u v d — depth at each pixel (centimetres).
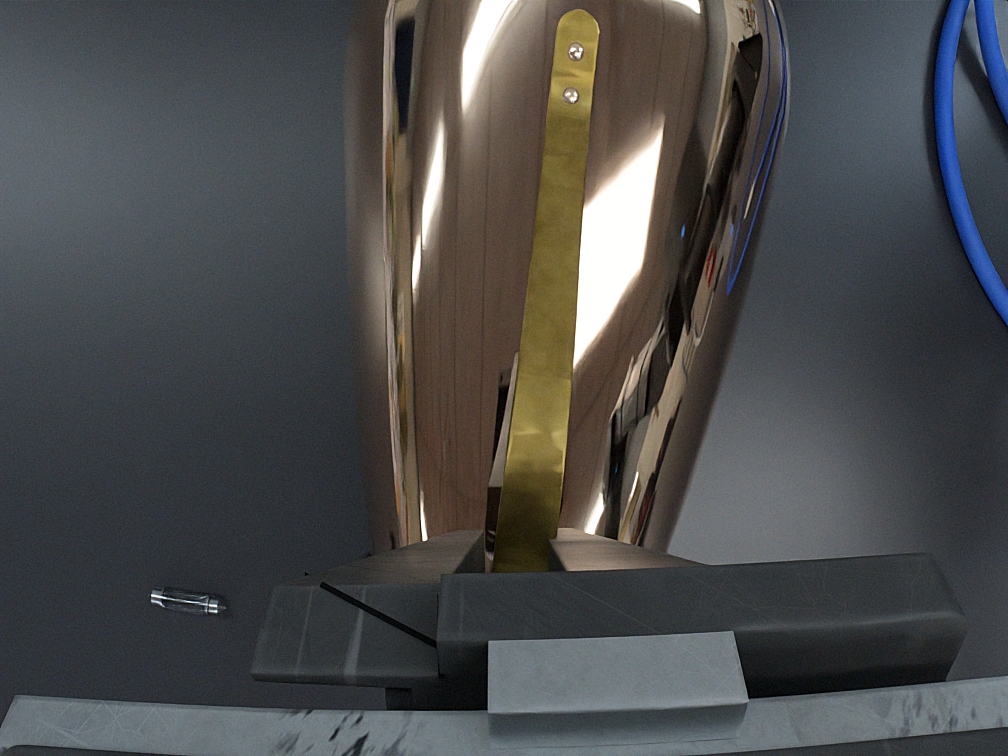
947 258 31.4
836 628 6.9
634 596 7.2
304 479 31.1
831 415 31.3
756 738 6.6
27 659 30.9
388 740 6.8
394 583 8.1
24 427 31.1
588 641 6.9
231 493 31.1
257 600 31.0
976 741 6.4
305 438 31.2
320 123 31.5
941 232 31.5
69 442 31.1
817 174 31.5
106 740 6.8
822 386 31.3
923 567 7.2
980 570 31.1
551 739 6.6
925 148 31.5
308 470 31.1
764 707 6.9
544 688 6.6
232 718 7.0
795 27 31.6
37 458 31.1
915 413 31.3
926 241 31.4
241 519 31.1
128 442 31.1
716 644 6.8
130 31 31.6
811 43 31.6
